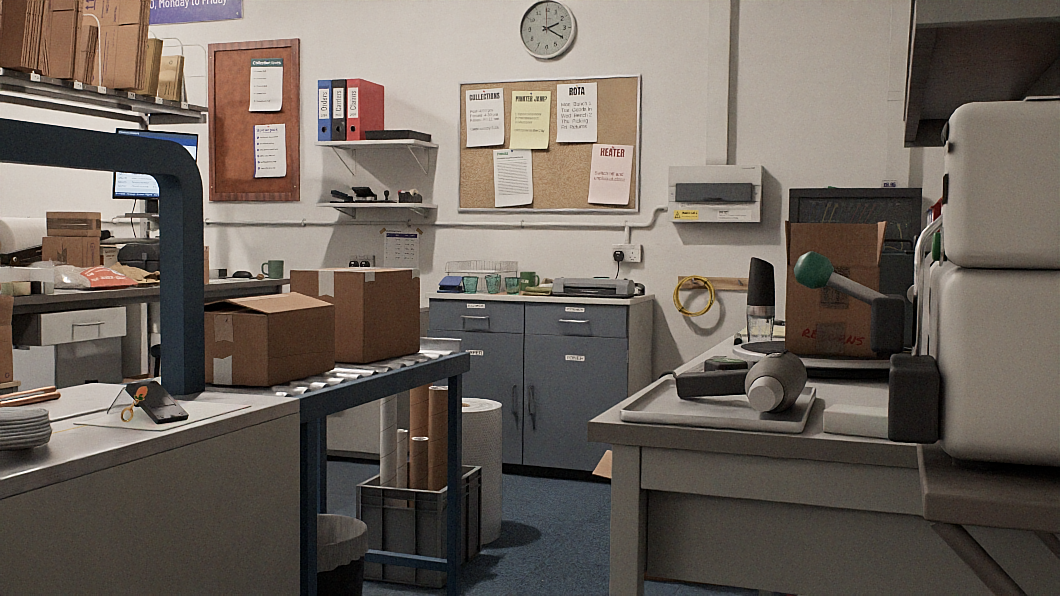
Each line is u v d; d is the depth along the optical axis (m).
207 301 5.660
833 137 4.808
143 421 1.879
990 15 1.199
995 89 2.276
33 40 4.334
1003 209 0.729
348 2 5.626
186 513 1.836
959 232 0.741
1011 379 0.733
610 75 5.134
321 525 2.887
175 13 5.997
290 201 5.818
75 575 1.589
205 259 4.781
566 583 3.406
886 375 1.835
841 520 1.345
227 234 5.973
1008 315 0.732
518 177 5.332
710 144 4.953
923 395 0.754
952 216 0.745
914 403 0.756
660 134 5.083
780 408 1.392
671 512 1.422
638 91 5.091
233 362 2.347
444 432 3.488
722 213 4.904
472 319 4.918
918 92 1.909
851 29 4.755
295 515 2.175
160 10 6.031
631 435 1.371
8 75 4.335
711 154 4.954
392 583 3.387
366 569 3.406
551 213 5.297
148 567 1.746
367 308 2.755
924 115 2.775
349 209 5.693
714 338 5.048
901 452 1.257
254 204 5.900
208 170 5.993
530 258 5.350
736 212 4.882
